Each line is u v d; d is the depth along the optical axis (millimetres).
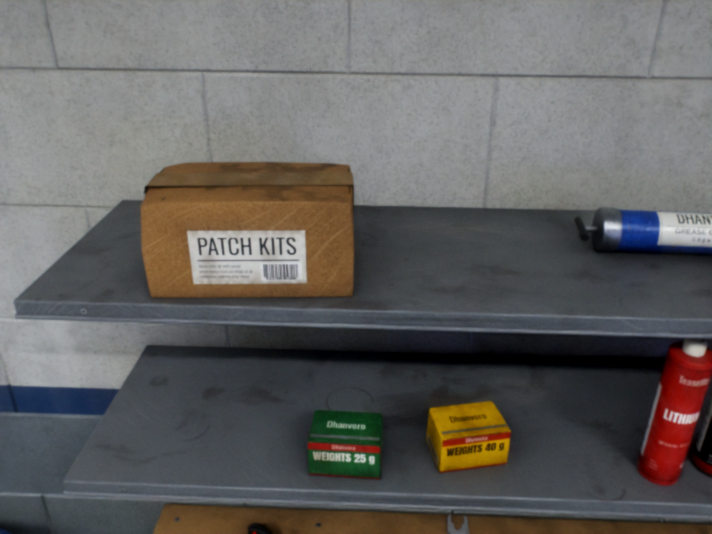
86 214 1066
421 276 797
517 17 896
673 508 837
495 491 851
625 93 937
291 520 1309
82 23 924
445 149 986
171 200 698
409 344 1152
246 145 997
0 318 1167
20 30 932
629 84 931
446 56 924
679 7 882
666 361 809
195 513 1324
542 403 1020
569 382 1071
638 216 837
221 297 741
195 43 930
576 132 966
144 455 907
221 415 987
